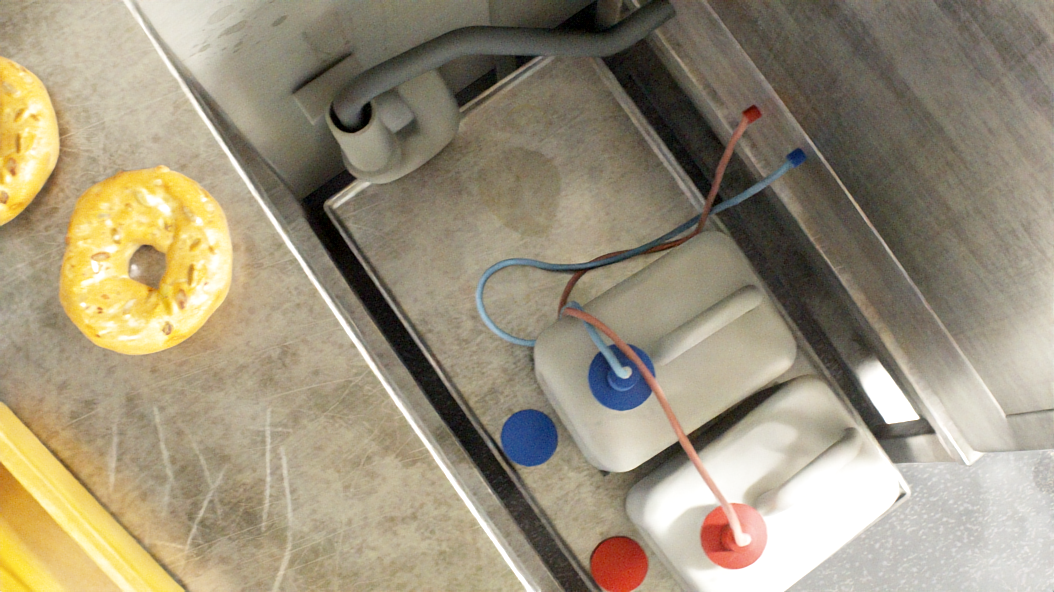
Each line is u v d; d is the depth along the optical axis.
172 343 0.673
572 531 1.368
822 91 0.967
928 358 1.130
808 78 0.976
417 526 0.677
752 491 1.133
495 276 1.397
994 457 1.569
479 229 1.402
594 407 1.142
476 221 1.403
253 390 0.685
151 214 0.670
